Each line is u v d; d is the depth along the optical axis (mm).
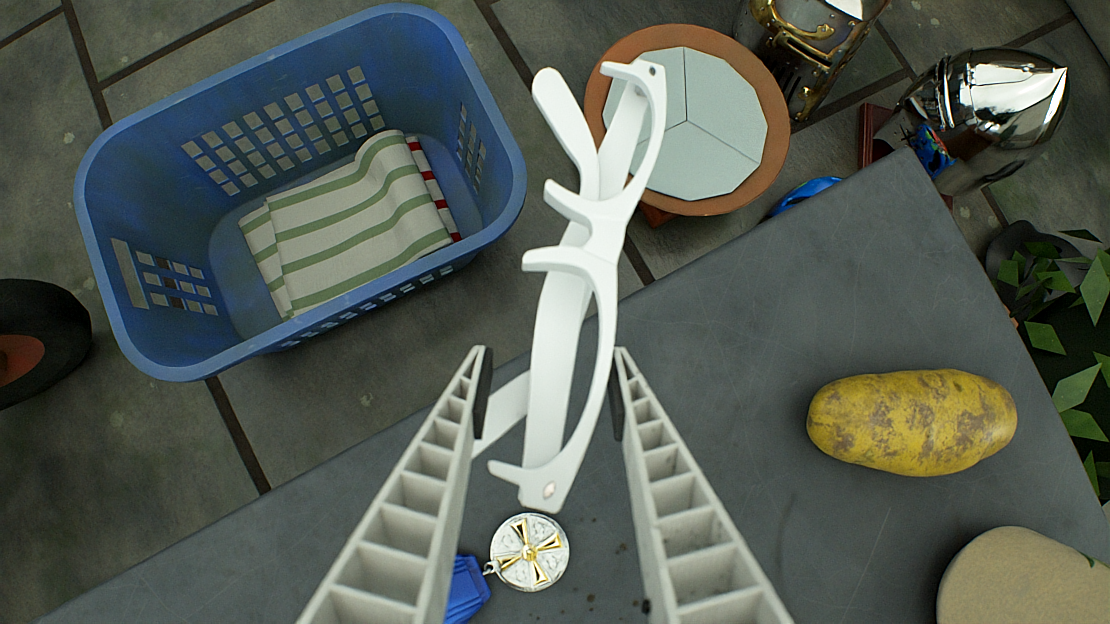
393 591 101
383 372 998
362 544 98
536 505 145
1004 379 273
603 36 1117
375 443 247
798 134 1119
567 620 242
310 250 998
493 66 1091
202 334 879
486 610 241
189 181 899
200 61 1051
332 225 1007
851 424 232
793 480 258
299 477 243
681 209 950
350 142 1012
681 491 117
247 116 1042
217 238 1003
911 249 278
